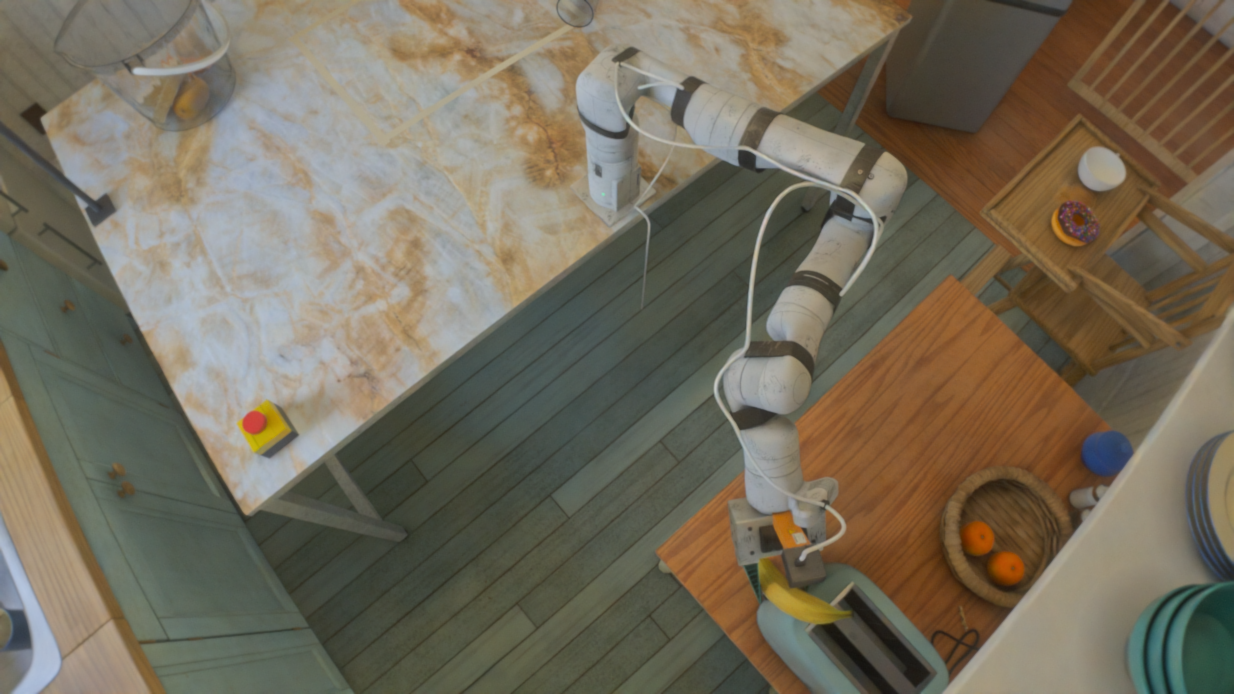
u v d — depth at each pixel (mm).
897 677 881
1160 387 1451
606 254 2181
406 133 1318
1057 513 1084
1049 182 1382
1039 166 1397
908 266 2162
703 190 2267
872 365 1247
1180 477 660
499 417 1989
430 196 1262
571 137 1309
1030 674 594
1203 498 613
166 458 1618
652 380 2027
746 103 886
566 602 1801
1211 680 532
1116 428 1491
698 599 1103
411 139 1312
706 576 1115
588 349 2064
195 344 1157
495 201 1257
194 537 1471
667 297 2124
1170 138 2374
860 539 1134
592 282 2146
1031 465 1175
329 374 1135
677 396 2008
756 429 792
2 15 1569
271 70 1389
